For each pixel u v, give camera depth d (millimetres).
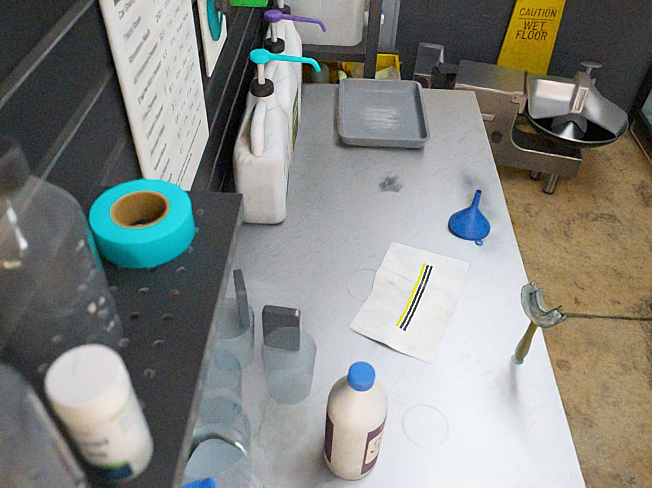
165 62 732
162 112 731
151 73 680
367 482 836
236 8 1230
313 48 1700
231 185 1242
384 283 1094
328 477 840
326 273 1136
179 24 784
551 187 2742
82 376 290
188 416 375
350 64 2297
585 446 1838
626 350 2117
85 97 550
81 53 513
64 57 482
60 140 497
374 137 1429
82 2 526
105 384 287
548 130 2620
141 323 429
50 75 461
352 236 1216
